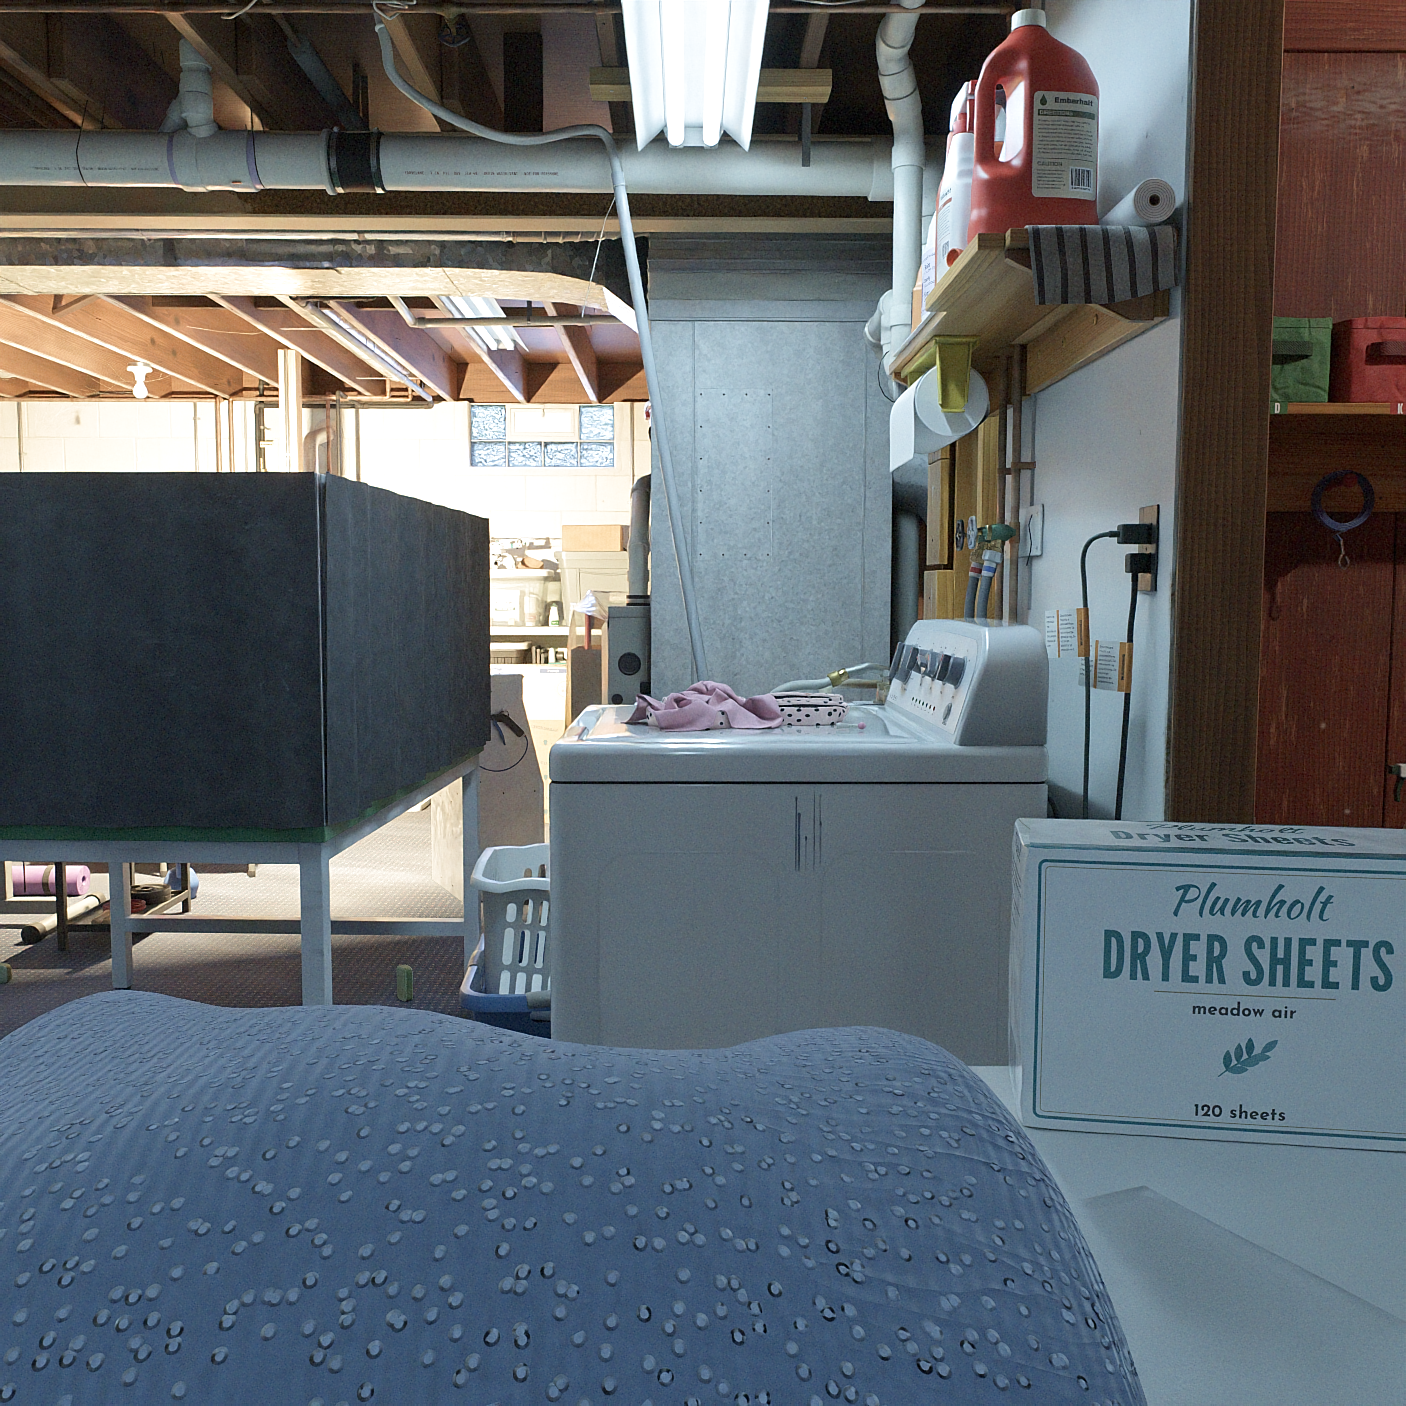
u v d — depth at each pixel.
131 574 2.298
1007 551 2.565
